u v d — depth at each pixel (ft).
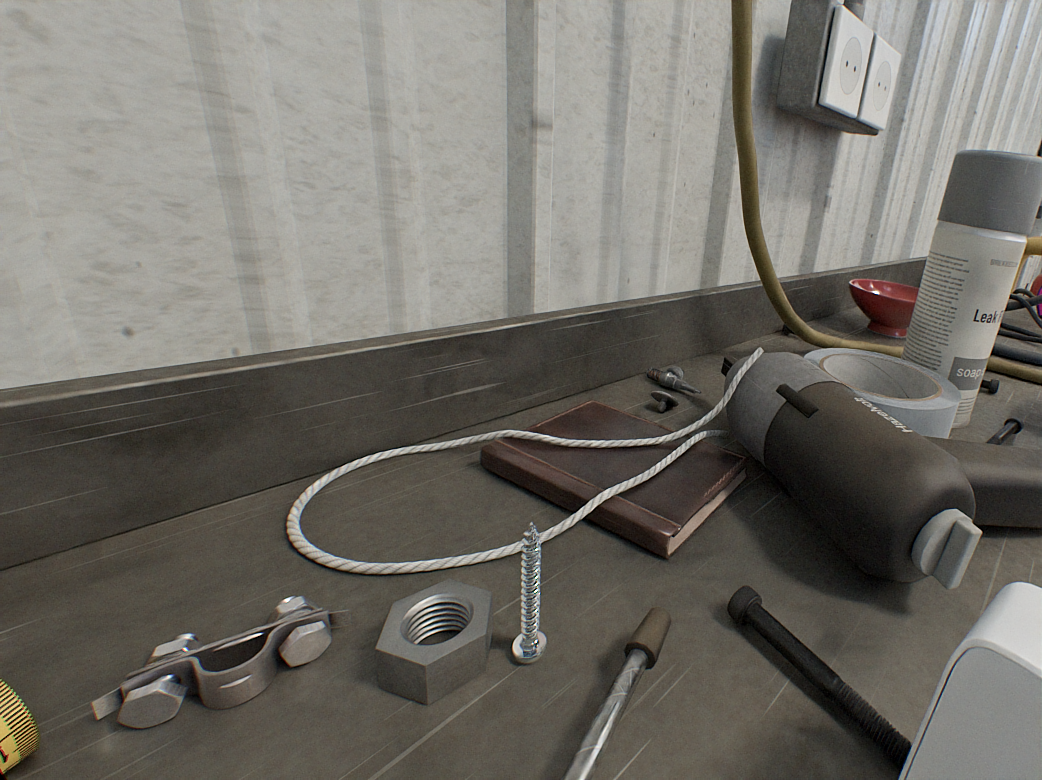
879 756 0.536
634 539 0.771
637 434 1.011
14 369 0.663
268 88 0.806
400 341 0.874
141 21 0.700
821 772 0.513
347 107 0.889
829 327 2.154
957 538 0.677
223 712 0.497
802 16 1.647
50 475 0.612
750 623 0.647
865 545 0.707
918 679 0.627
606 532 0.796
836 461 0.766
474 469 0.900
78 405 0.612
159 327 0.794
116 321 0.759
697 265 1.801
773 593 0.726
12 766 0.419
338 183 0.910
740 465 0.953
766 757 0.519
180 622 0.575
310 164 0.873
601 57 1.251
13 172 0.650
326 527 0.727
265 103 0.805
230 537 0.691
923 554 0.681
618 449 0.948
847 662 0.636
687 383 1.322
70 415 0.610
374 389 0.858
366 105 0.909
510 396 1.081
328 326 0.962
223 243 0.819
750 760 0.514
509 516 0.799
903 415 1.046
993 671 0.376
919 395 1.270
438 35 0.965
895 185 3.099
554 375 1.160
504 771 0.477
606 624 0.639
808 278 2.056
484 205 1.129
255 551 0.674
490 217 1.148
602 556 0.747
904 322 2.068
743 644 0.640
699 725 0.539
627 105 1.339
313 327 0.944
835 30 1.619
